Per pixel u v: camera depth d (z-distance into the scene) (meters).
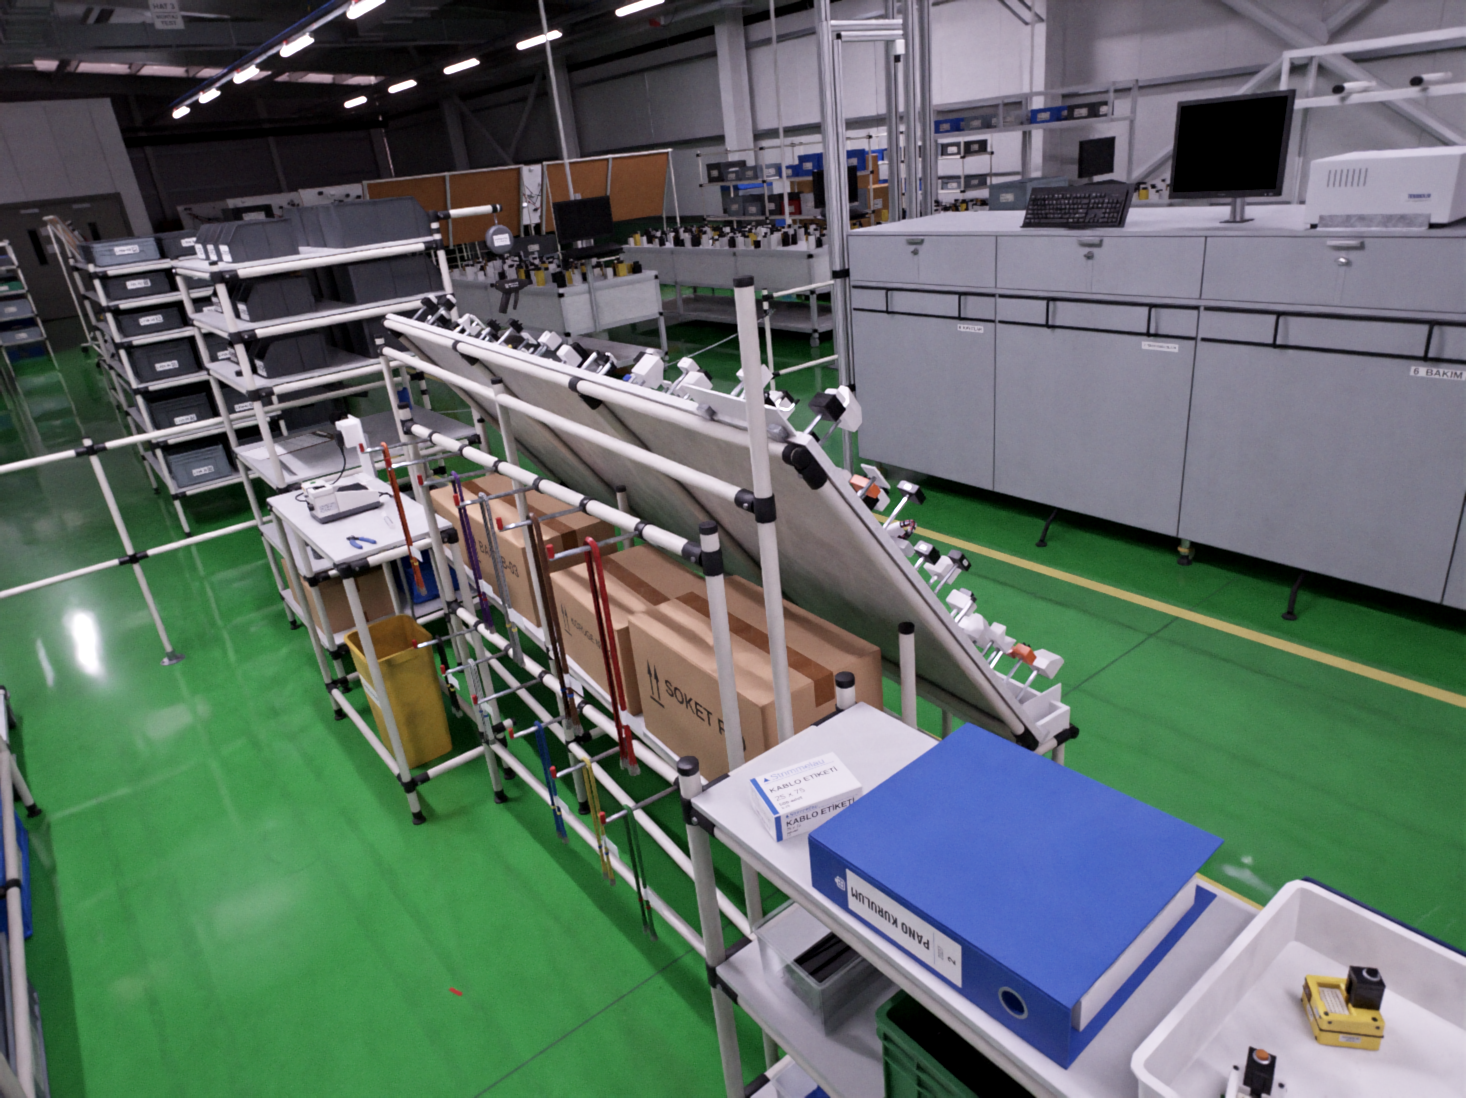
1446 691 2.984
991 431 4.483
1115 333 3.818
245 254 3.179
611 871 1.996
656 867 2.609
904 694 1.771
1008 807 1.021
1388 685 3.045
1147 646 3.412
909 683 1.757
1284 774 2.701
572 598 2.353
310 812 3.002
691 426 1.637
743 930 2.037
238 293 3.406
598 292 7.994
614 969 2.295
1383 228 2.992
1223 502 3.687
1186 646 3.386
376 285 3.438
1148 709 3.057
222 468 5.652
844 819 1.030
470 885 2.618
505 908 2.523
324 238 3.510
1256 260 3.306
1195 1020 0.792
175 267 3.620
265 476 3.508
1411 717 2.882
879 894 0.945
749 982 1.296
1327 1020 0.795
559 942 2.392
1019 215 4.640
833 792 1.128
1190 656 3.322
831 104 4.560
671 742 2.074
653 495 2.655
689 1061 2.041
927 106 8.254
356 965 2.390
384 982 2.330
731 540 2.373
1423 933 1.631
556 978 2.287
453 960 2.373
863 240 4.737
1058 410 4.150
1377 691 3.022
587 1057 2.076
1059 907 0.885
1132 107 8.900
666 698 2.020
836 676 1.366
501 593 1.912
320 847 2.836
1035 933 0.860
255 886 2.704
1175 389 3.693
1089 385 3.988
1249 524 3.632
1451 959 0.797
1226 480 3.648
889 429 5.024
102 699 3.849
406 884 2.648
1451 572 3.139
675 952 2.324
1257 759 2.774
